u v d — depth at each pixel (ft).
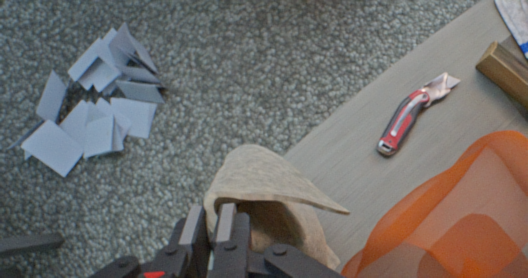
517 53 2.077
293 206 1.226
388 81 1.893
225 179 0.808
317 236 1.340
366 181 1.856
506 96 2.050
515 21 2.050
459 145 1.978
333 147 1.820
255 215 0.753
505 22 2.068
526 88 1.891
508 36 2.069
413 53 1.928
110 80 3.231
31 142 2.863
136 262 0.380
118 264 0.364
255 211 0.771
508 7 2.038
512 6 2.037
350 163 1.839
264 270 0.432
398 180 1.895
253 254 0.459
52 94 3.008
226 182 0.777
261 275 0.429
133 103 3.358
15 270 3.072
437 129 1.950
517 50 2.078
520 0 2.014
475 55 2.014
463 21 2.003
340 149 1.828
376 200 1.866
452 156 1.967
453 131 1.971
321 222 1.799
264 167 0.956
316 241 1.320
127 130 3.430
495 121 2.032
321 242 1.423
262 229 0.760
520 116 2.071
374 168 1.867
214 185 0.787
